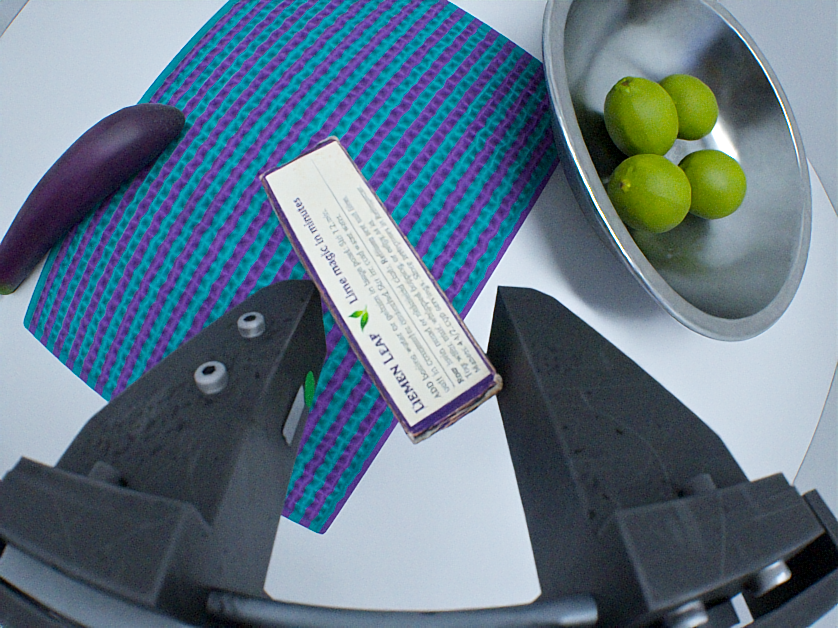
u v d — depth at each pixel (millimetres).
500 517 263
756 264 241
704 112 218
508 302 92
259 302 86
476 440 256
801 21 202
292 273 227
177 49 203
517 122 251
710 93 216
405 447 247
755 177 255
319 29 221
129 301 206
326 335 232
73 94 186
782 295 207
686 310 182
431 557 254
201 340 71
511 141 250
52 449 194
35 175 184
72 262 195
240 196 219
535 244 258
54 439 195
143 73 199
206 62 207
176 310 213
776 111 217
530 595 273
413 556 251
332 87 226
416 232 240
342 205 95
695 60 242
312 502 234
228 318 79
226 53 210
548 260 261
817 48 211
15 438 185
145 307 209
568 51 220
